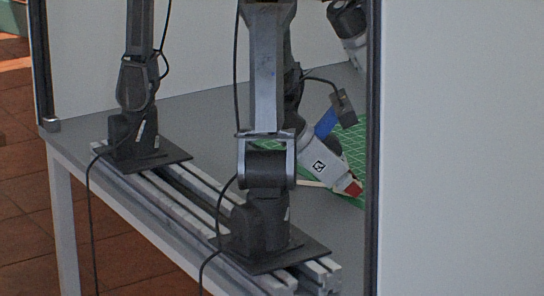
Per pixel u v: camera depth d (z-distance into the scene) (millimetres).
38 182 4364
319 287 1764
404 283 1465
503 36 1422
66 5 2419
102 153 2141
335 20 2008
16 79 5490
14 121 4968
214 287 1890
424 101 1390
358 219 2018
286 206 1789
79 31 2452
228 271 1838
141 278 3659
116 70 2525
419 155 1412
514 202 1522
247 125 2442
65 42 2444
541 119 1500
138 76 2091
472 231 1498
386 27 1327
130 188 2119
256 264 1771
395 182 1406
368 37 1358
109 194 2182
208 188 2048
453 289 1514
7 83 5439
